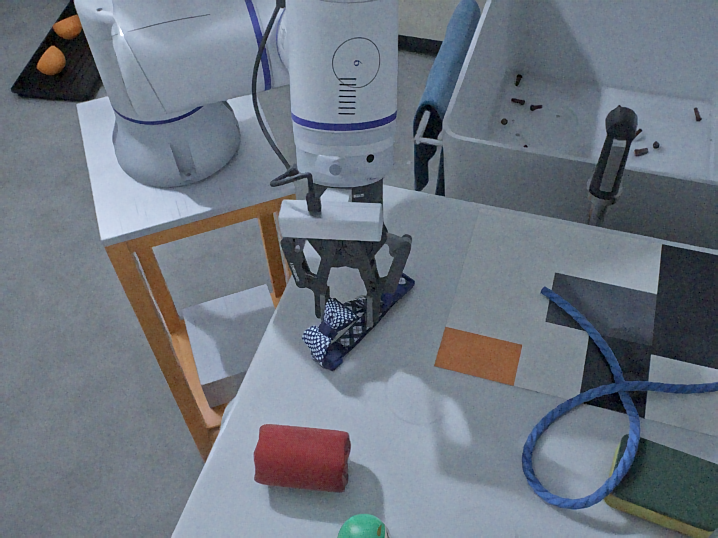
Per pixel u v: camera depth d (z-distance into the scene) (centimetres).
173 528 166.5
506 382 81.2
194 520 73.9
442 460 76.3
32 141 247.0
